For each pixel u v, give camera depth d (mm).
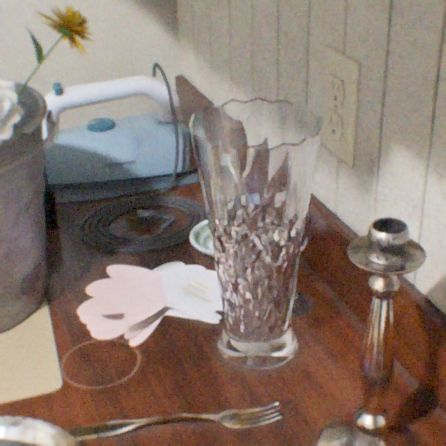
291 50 906
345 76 789
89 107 1320
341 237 862
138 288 900
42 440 705
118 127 1149
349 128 804
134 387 775
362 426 665
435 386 742
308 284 932
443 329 708
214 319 863
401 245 572
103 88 1114
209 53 1172
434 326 721
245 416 735
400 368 796
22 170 779
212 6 1118
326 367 799
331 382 779
